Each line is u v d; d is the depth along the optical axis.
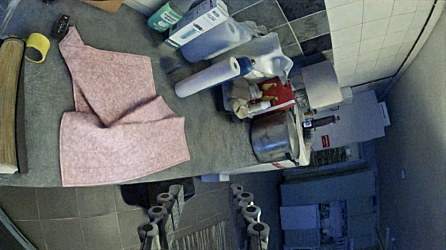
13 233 0.381
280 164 1.449
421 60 0.825
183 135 0.670
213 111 0.872
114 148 0.434
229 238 2.194
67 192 0.895
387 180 2.385
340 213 3.494
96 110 0.394
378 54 1.019
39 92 0.287
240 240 0.115
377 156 3.073
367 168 3.167
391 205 2.091
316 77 1.010
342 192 3.123
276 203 3.798
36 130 0.272
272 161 1.140
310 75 1.036
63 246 0.732
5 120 0.106
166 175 0.570
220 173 1.797
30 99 0.265
